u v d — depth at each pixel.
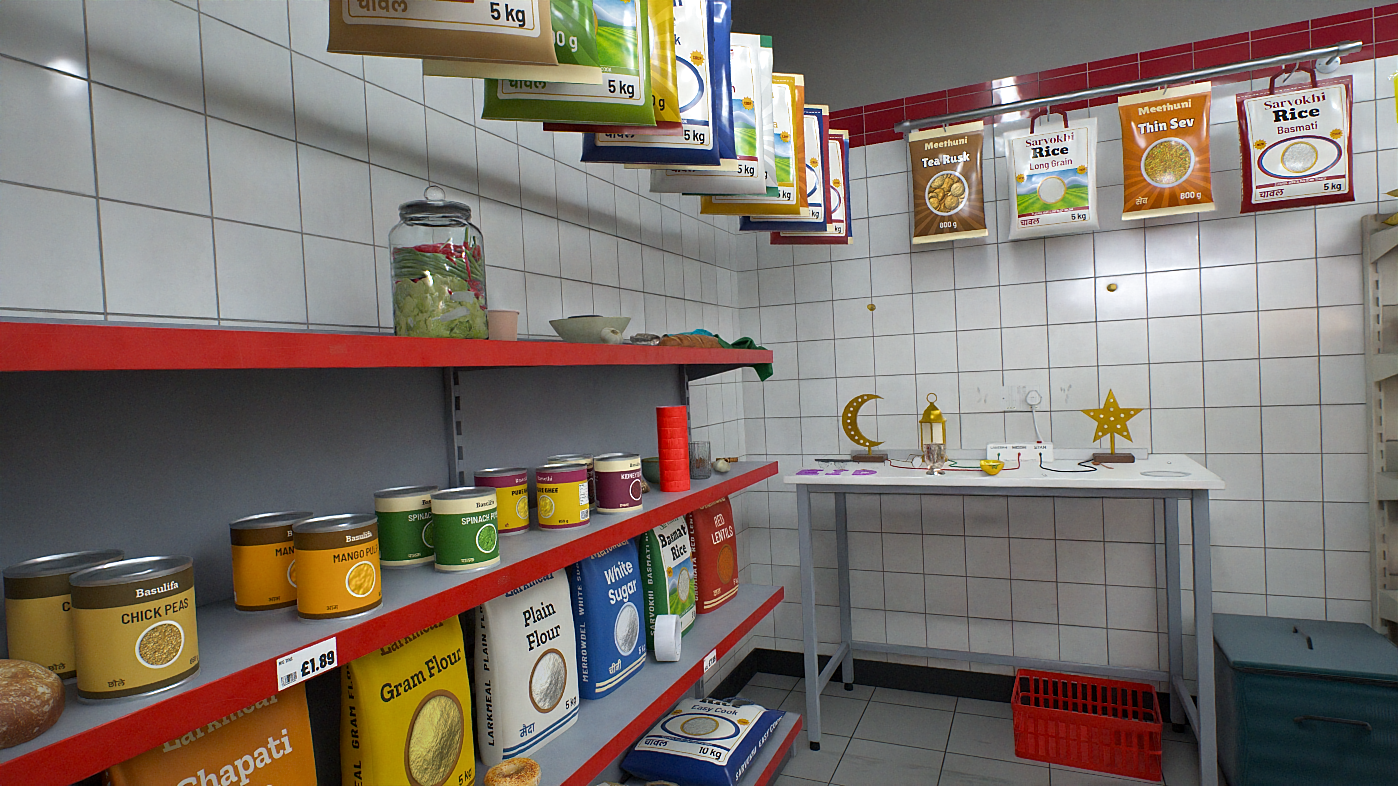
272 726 0.944
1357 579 2.307
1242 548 2.423
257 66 1.189
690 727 2.119
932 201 2.539
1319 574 2.345
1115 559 2.573
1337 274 2.294
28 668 0.662
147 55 1.040
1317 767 1.963
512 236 1.760
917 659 2.861
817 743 2.456
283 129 1.227
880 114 2.827
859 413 2.910
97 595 0.707
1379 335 2.227
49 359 0.635
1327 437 2.321
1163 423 2.498
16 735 0.628
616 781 2.049
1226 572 2.444
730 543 2.283
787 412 3.028
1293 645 2.110
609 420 2.080
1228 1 2.375
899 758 2.379
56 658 0.764
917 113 2.773
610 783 1.951
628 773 2.160
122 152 1.008
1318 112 2.120
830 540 2.979
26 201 0.909
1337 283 2.295
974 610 2.768
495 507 1.192
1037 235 2.441
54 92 0.939
